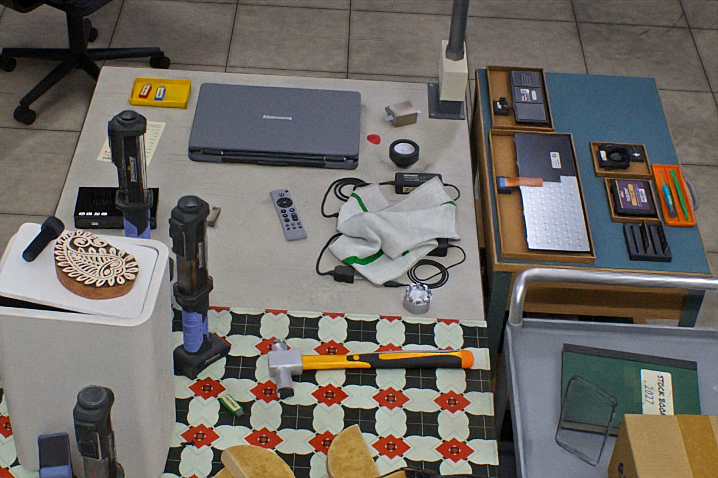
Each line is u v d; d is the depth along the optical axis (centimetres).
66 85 396.6
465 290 221.5
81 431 153.2
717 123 394.2
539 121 250.5
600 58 420.9
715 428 176.8
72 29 382.4
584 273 207.1
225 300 217.2
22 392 174.3
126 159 202.7
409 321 214.8
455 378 205.0
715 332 207.6
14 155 367.9
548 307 227.4
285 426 195.8
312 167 247.1
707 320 325.3
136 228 212.3
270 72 406.8
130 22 427.1
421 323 214.5
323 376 204.2
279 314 214.9
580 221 226.7
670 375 199.1
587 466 187.1
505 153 244.3
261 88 262.2
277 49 417.5
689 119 395.3
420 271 224.9
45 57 392.9
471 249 230.0
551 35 431.0
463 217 237.0
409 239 224.0
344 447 189.2
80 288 163.7
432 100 265.9
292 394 199.1
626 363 200.7
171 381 186.9
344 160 245.7
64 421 177.9
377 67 411.4
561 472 186.0
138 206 208.3
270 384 202.4
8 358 169.6
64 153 369.5
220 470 180.0
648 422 177.2
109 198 232.2
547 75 266.7
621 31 434.8
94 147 249.5
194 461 189.8
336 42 422.3
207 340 201.4
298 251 227.8
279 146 246.9
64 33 420.2
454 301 219.2
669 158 245.6
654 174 239.7
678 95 405.5
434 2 445.2
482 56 419.0
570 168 238.8
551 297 225.7
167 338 179.5
